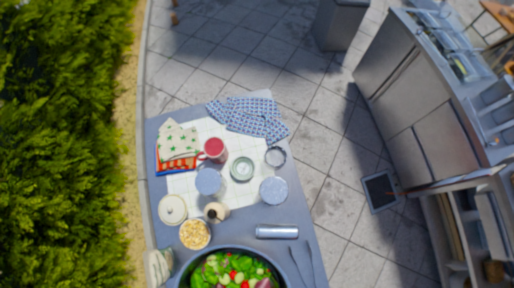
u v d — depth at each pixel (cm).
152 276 48.8
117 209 135.8
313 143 163.5
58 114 109.9
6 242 56.3
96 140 141.0
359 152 160.4
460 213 93.2
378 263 130.1
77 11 126.4
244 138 79.6
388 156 158.7
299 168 156.9
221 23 215.0
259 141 79.1
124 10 199.4
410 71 107.5
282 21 214.6
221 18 218.5
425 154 112.0
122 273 119.2
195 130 80.8
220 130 80.8
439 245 113.5
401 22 98.0
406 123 124.5
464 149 81.1
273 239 63.2
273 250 66.0
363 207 145.6
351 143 163.1
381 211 143.7
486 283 76.3
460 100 77.1
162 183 74.2
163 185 73.9
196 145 78.0
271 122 80.7
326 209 146.0
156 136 80.7
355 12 146.7
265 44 200.9
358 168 155.9
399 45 108.9
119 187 141.7
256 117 82.2
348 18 153.5
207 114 83.5
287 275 62.9
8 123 71.0
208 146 68.5
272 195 60.9
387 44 119.4
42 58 88.0
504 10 130.1
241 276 56.2
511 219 59.0
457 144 85.3
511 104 62.3
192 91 182.1
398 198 146.4
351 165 156.9
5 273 55.2
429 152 108.1
